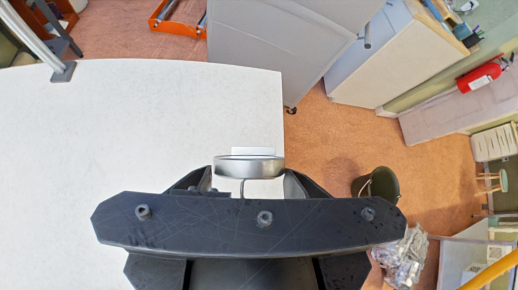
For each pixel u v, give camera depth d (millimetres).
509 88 608
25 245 205
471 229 1281
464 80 782
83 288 225
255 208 58
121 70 344
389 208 63
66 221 249
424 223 1388
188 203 56
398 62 882
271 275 54
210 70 392
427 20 560
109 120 315
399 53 809
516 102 577
